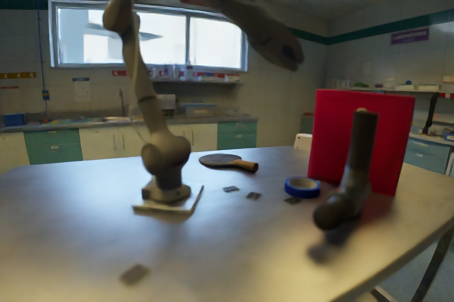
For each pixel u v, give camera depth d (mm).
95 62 2382
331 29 3453
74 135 1883
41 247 290
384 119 510
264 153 958
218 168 738
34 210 391
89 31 2252
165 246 335
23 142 1687
